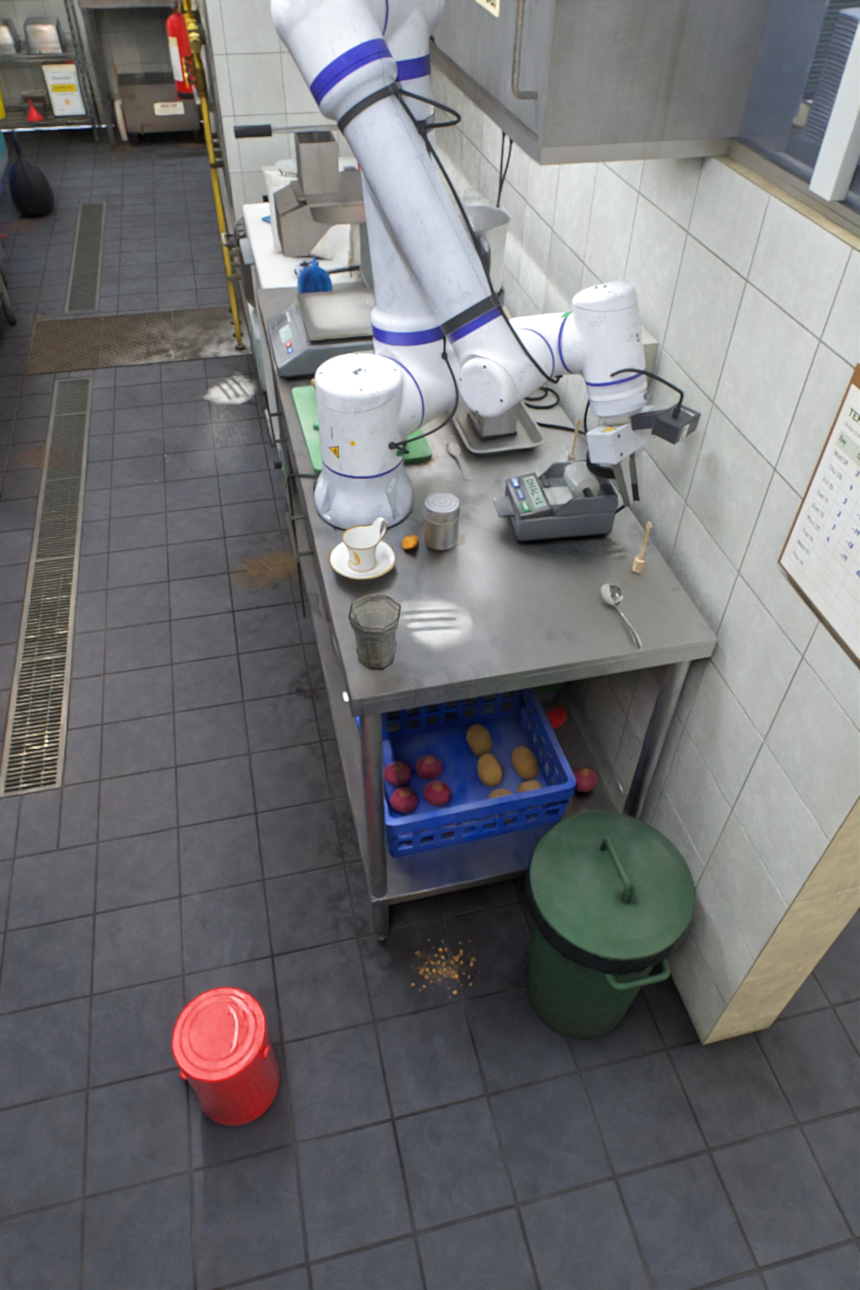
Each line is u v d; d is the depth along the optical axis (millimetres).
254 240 2819
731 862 1597
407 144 1244
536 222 2051
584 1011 1732
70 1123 1722
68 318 4304
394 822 1826
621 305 1322
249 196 3535
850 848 1317
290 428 1940
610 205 1663
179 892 2087
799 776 1338
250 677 2592
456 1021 1878
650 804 1924
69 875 2113
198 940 2000
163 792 2291
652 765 1746
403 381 1576
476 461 1857
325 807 2266
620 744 2043
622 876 1530
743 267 1276
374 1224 1610
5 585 2869
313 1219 1614
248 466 3396
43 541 3039
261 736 2432
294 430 1934
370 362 1567
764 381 1269
